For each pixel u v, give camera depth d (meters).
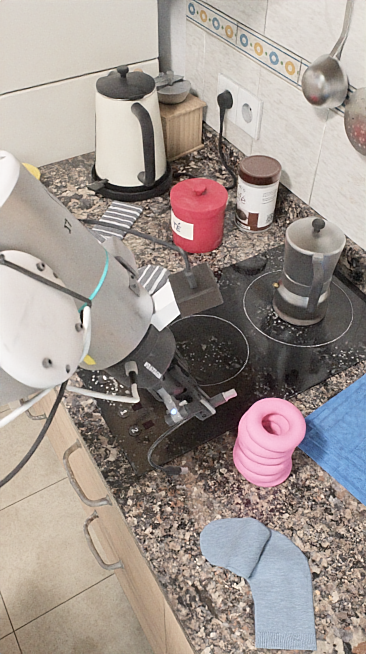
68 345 0.401
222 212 1.044
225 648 0.629
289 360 0.903
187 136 1.304
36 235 0.420
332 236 0.856
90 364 0.514
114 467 0.779
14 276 0.375
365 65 0.862
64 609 1.490
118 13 1.180
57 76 1.200
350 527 0.724
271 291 1.010
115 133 1.112
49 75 1.190
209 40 1.195
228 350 0.916
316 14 0.910
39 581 1.538
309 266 0.860
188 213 1.017
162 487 0.760
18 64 1.142
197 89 1.309
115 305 0.484
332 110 0.961
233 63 1.152
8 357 0.352
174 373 0.586
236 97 1.170
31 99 1.203
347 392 0.851
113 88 1.074
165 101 1.242
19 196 0.407
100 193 1.215
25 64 1.150
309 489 0.759
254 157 1.086
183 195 1.041
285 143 1.102
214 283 0.518
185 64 1.314
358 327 0.952
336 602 0.663
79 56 1.196
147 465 0.775
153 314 0.533
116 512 0.946
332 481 0.767
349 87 0.906
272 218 1.135
